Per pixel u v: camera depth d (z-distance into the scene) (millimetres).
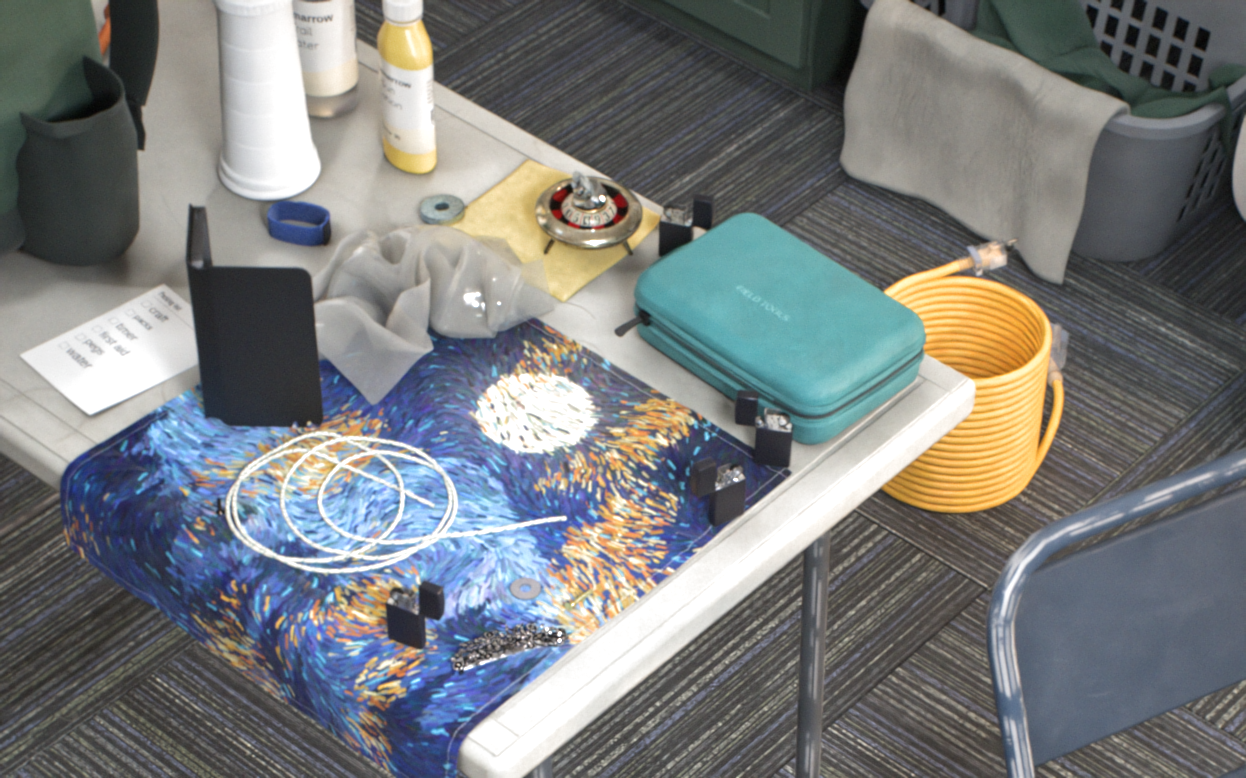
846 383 2306
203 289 2239
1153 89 3798
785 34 3841
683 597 2221
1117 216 3640
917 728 3150
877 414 2374
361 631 2185
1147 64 4020
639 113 3912
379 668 2159
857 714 3162
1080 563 2216
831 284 2375
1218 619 2293
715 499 2250
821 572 2498
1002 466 3346
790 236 2420
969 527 3370
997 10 3783
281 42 2450
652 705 3163
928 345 3451
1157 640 2272
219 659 3194
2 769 3076
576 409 2365
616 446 2335
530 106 3916
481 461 2319
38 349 2400
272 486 2288
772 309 2350
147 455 2314
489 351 2412
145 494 2281
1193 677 2299
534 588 2218
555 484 2303
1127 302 3661
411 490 2293
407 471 2309
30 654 3192
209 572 2232
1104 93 3796
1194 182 3830
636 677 2196
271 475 2293
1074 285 3682
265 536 2253
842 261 3703
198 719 3132
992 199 3680
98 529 2301
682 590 2226
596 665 2169
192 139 2605
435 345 2416
